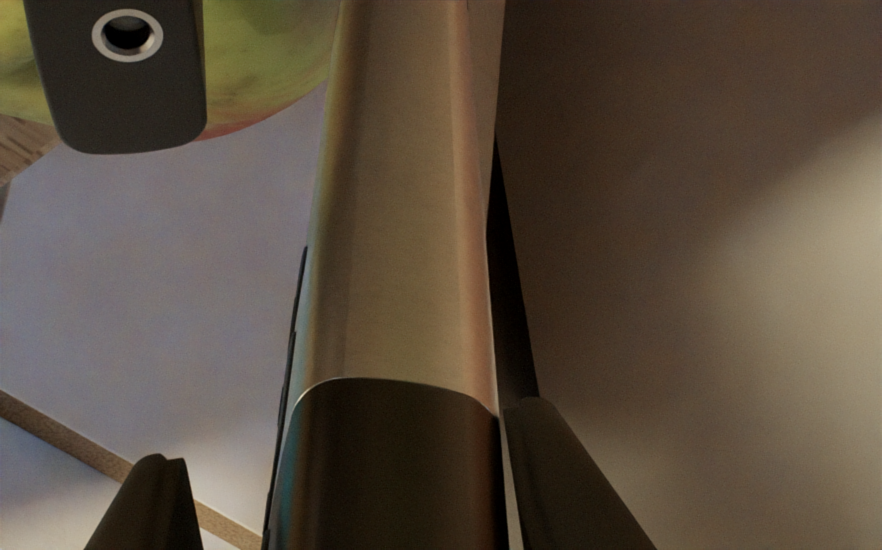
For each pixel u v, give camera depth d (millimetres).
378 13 203
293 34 275
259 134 886
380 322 136
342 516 112
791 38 1027
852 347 913
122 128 181
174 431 795
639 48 1098
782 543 889
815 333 931
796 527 888
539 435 125
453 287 143
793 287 952
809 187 974
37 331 757
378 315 137
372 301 139
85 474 775
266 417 837
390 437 121
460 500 116
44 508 748
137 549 119
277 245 873
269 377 845
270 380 845
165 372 801
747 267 976
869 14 1001
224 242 849
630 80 1090
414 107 177
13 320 750
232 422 821
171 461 130
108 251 797
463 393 128
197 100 179
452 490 116
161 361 801
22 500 741
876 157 956
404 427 122
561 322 1039
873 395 894
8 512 732
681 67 1069
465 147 172
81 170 799
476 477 119
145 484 127
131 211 813
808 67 1011
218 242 846
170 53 175
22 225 767
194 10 173
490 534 114
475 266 149
